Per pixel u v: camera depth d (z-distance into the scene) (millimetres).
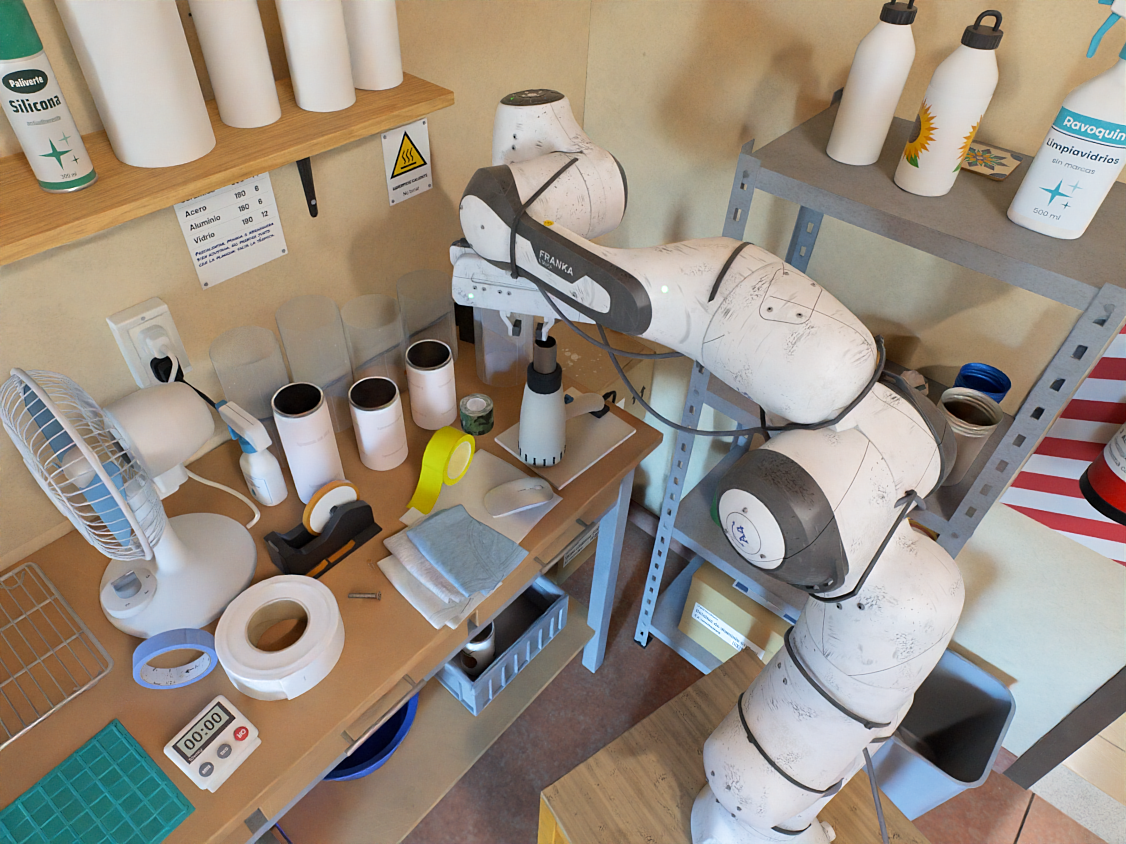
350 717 951
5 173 817
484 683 1534
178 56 796
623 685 1875
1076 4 975
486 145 1425
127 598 1016
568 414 1249
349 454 1273
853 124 1010
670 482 1520
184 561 1053
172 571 1045
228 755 881
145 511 966
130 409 888
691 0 1317
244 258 1141
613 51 1477
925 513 1140
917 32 1109
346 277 1318
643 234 1663
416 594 1062
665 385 1863
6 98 723
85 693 956
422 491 1196
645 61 1440
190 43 940
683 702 1139
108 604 1009
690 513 1624
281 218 1160
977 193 993
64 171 778
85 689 941
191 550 1073
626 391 1773
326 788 1489
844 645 604
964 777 1526
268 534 1070
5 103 727
